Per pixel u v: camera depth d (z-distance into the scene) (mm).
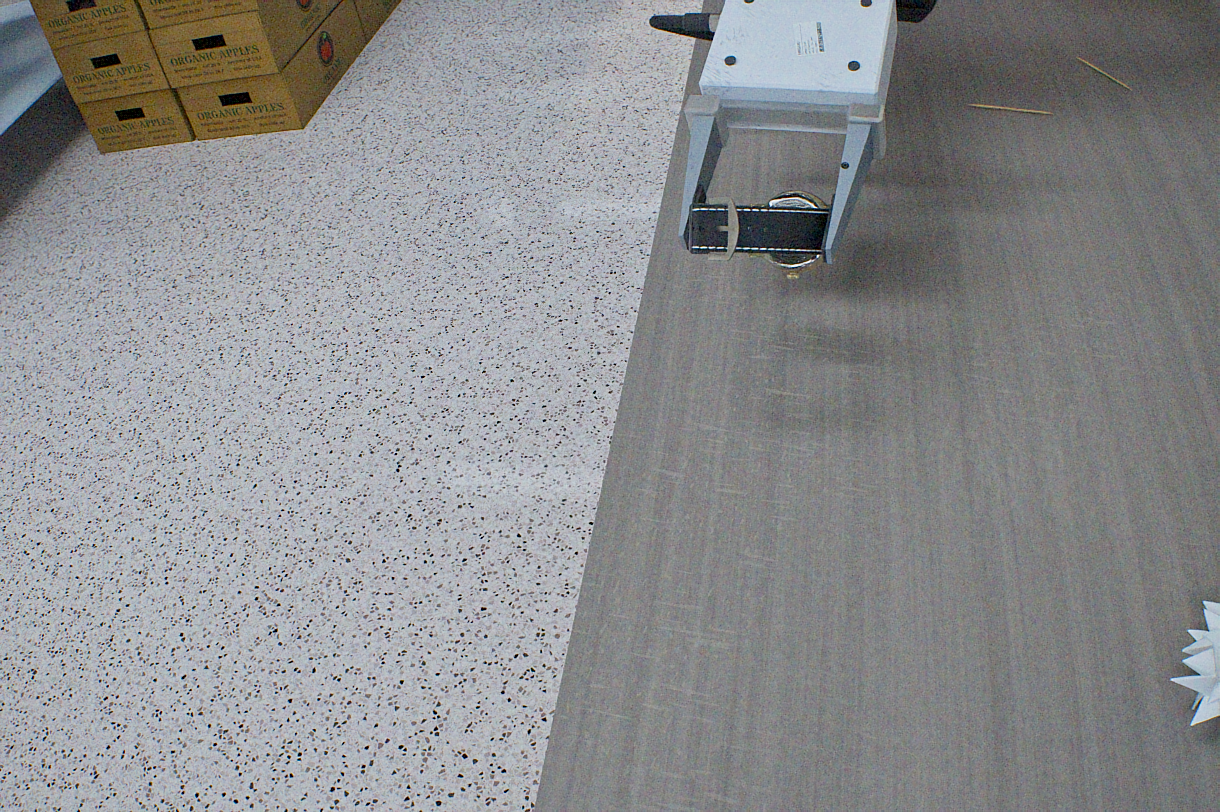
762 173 642
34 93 2496
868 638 402
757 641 409
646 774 375
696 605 425
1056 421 466
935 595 411
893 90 699
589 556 451
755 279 568
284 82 2405
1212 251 536
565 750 386
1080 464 446
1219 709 337
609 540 455
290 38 2414
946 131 653
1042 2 784
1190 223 556
